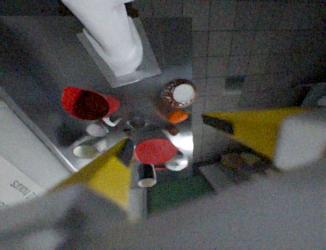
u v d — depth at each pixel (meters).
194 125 1.546
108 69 0.322
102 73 0.331
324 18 1.150
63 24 0.266
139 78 0.349
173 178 0.667
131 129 0.445
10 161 0.237
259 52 1.203
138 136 0.468
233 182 1.487
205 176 1.637
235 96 1.428
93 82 0.338
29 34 0.264
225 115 0.061
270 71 1.341
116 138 0.453
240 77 1.309
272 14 1.047
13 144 0.248
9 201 0.219
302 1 1.040
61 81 0.322
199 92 1.309
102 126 0.332
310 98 1.385
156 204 1.285
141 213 1.150
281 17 1.075
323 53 1.350
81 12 0.117
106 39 0.172
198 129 1.593
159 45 0.322
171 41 0.322
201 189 1.428
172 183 1.569
